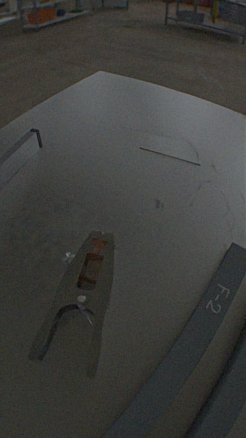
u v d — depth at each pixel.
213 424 0.233
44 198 0.516
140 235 0.463
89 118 0.699
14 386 0.296
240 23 3.951
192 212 0.495
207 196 0.520
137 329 0.359
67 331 0.355
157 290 0.398
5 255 0.434
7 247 0.444
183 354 0.298
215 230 0.468
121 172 0.562
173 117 0.706
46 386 0.300
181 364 0.289
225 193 0.526
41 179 0.550
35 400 0.285
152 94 0.795
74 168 0.571
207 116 0.717
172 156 0.591
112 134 0.650
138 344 0.344
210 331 0.316
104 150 0.609
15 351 0.330
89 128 0.668
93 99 0.771
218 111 0.741
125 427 0.238
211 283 0.361
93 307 0.354
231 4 3.756
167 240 0.456
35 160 0.590
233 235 0.461
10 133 0.666
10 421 0.259
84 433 0.258
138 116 0.705
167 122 0.688
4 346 0.334
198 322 0.325
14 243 0.450
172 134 0.653
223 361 0.321
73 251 0.442
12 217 0.486
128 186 0.536
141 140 0.634
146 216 0.489
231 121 0.707
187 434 0.247
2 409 0.270
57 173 0.561
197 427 0.237
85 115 0.710
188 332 0.317
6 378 0.302
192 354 0.297
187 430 0.258
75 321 0.366
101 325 0.337
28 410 0.274
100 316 0.345
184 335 0.314
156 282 0.407
